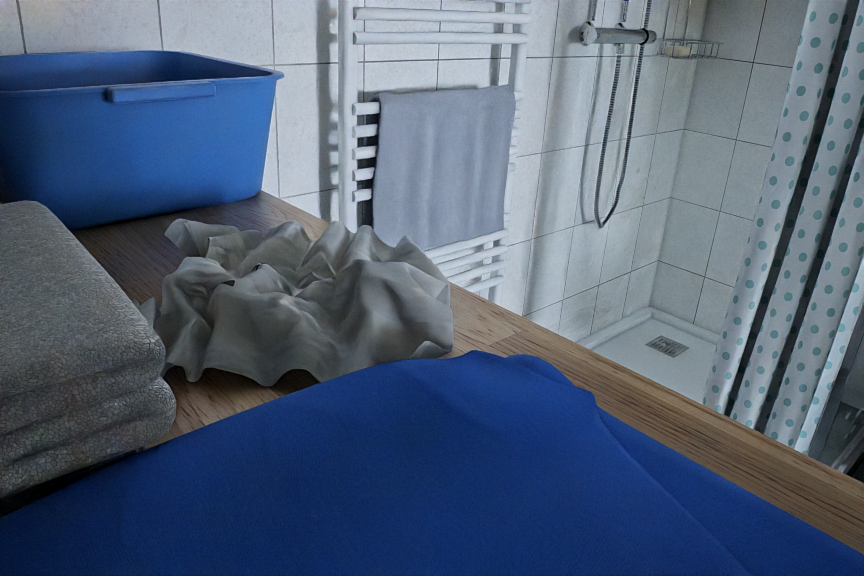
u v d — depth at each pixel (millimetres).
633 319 2411
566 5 1623
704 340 2338
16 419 225
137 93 580
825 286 1252
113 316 257
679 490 315
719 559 269
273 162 1220
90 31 937
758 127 2060
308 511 260
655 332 2377
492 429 330
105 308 263
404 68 1351
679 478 322
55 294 272
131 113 608
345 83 1169
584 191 1959
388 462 293
